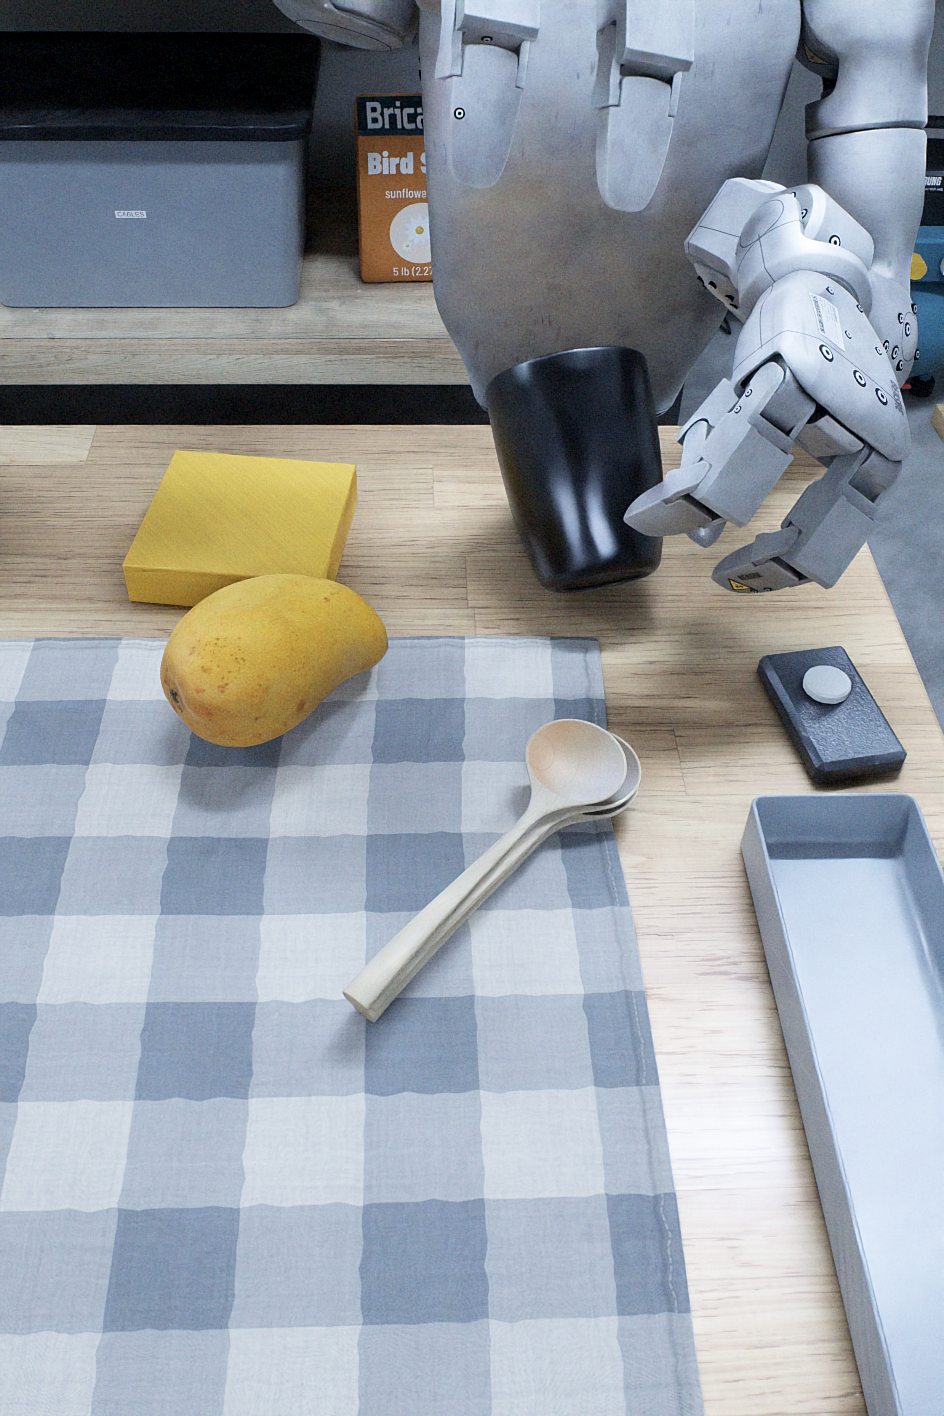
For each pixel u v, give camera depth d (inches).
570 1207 17.36
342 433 30.17
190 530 25.96
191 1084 18.49
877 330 27.71
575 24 26.51
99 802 22.07
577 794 21.66
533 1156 17.86
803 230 22.90
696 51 26.86
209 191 79.84
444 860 21.43
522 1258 16.87
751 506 20.99
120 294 85.05
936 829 22.20
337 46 93.75
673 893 21.12
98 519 27.67
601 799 21.33
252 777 22.61
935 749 23.53
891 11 27.01
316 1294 16.48
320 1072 18.67
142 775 22.52
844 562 22.07
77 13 91.46
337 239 93.54
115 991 19.48
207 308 86.07
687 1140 18.11
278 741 23.22
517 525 25.29
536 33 16.09
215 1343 16.02
